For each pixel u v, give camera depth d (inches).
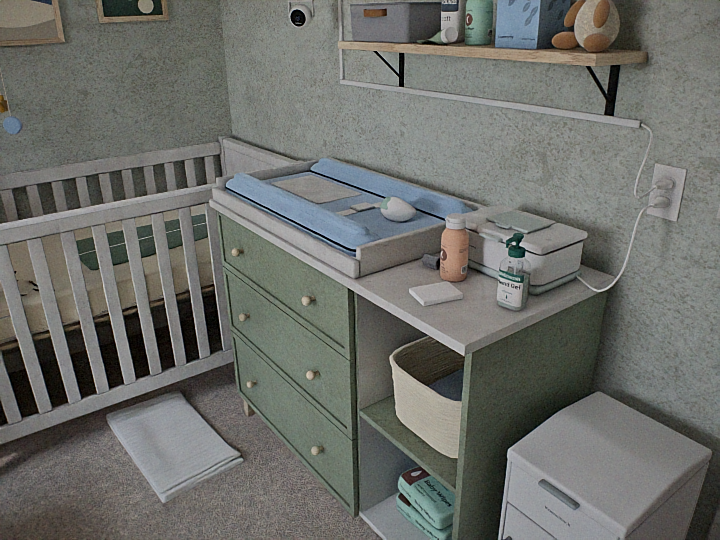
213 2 105.14
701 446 47.51
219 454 82.20
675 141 46.57
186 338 114.35
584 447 47.39
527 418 52.91
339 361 61.12
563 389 55.32
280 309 69.33
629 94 48.71
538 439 48.78
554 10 48.30
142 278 81.76
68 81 95.17
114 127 101.87
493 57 50.08
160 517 73.06
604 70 49.97
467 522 52.48
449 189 69.49
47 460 82.62
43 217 71.30
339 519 72.64
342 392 62.33
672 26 44.42
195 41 105.49
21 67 90.47
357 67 77.88
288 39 90.06
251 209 68.31
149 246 91.58
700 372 49.62
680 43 44.28
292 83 92.33
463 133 65.39
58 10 90.41
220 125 113.46
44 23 90.01
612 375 57.18
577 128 53.59
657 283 50.94
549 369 52.47
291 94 93.41
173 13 101.64
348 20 76.90
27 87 91.86
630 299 53.52
